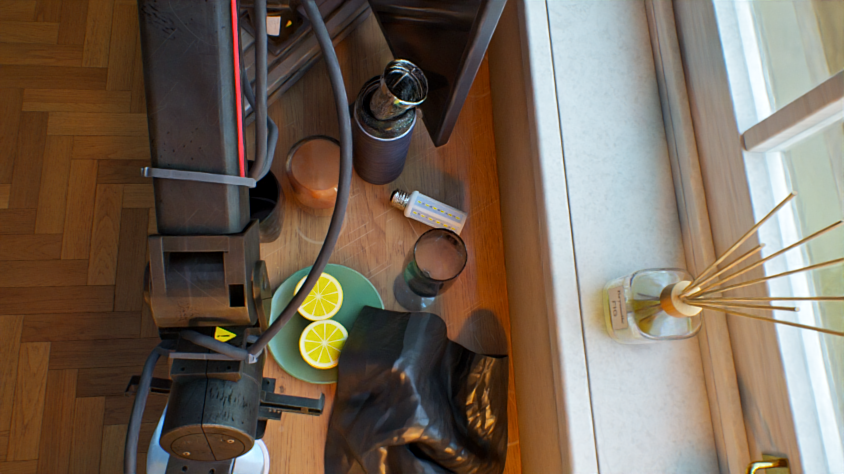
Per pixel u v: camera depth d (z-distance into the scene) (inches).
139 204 58.66
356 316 27.49
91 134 59.74
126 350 55.09
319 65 30.85
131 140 60.18
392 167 27.52
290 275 27.28
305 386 26.71
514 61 30.31
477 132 31.19
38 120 59.33
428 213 28.23
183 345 15.11
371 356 24.80
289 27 28.18
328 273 27.62
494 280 29.27
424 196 28.51
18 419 52.36
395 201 28.38
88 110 60.32
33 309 54.83
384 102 22.63
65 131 59.43
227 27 12.93
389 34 28.31
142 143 60.26
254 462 22.25
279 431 26.07
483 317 28.71
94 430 53.02
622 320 20.63
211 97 13.09
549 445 25.81
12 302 54.73
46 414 52.79
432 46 23.25
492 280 29.25
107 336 55.15
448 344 28.06
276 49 28.70
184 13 12.60
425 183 30.04
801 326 14.05
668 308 19.07
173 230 13.69
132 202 58.61
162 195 13.46
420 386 24.54
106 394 53.90
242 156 14.63
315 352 25.30
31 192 57.45
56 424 52.70
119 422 53.47
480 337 28.44
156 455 24.05
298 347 26.72
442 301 28.62
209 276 13.98
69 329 54.83
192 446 14.80
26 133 58.82
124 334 55.41
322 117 30.13
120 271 56.79
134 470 13.76
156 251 13.54
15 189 57.31
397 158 26.48
